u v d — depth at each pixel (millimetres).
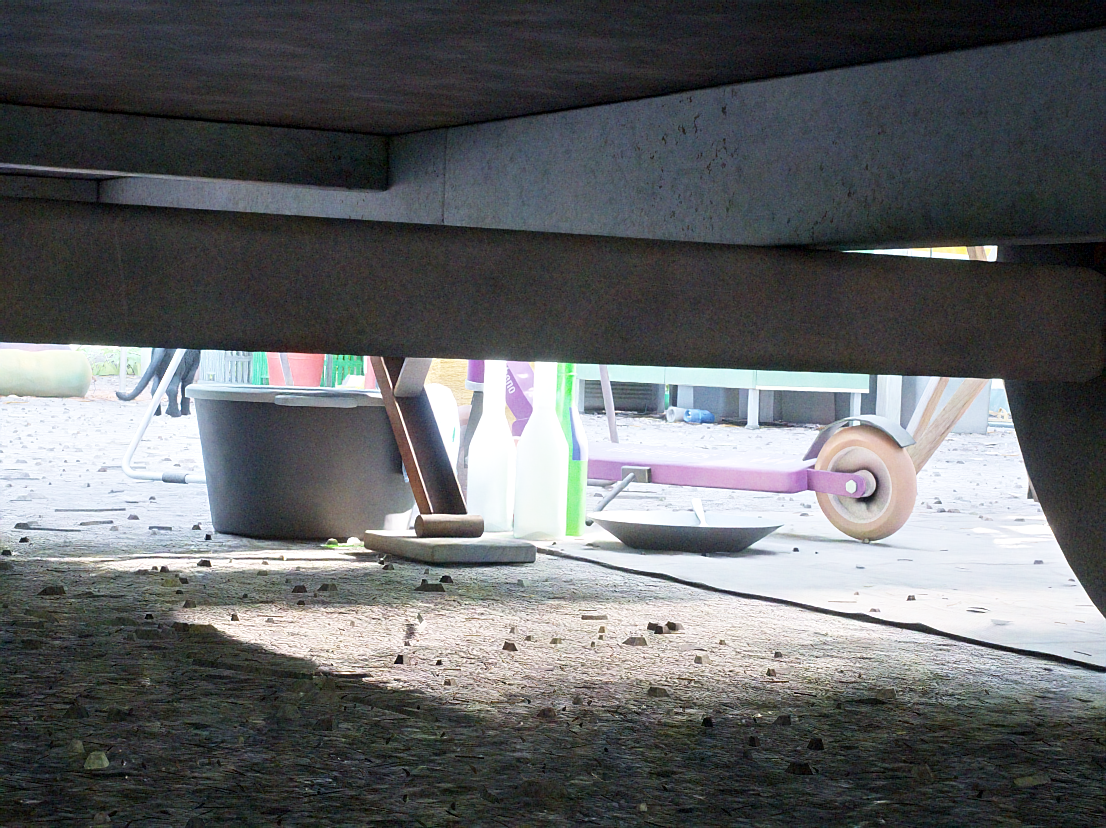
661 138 1482
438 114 1682
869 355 1368
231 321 1187
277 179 1806
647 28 1203
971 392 3473
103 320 1156
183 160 1771
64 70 1495
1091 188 1127
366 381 9689
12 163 1712
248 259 1189
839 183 1311
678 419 8171
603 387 3828
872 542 2902
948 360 1395
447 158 1755
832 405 8670
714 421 8153
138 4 1188
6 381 8281
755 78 1397
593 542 2734
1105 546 1536
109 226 1156
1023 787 1236
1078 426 1567
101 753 1211
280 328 1199
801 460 2971
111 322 1158
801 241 1342
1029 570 2561
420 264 1233
